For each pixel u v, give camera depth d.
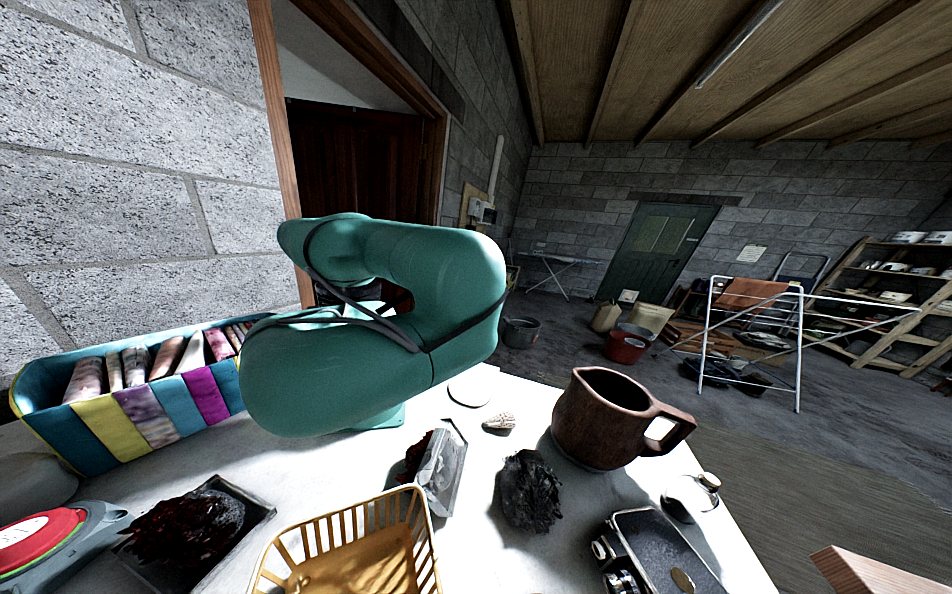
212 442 0.336
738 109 2.104
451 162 1.407
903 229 2.503
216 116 0.479
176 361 0.353
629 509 0.279
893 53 1.401
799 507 0.954
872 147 2.378
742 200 2.839
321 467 0.318
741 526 0.869
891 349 2.371
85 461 0.270
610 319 2.433
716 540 0.283
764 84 1.764
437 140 1.295
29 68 0.312
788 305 3.054
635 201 3.196
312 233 0.196
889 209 2.485
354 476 0.312
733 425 1.378
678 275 3.360
